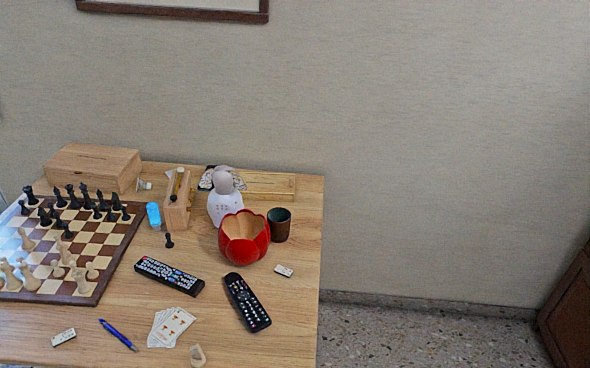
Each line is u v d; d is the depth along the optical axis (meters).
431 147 1.408
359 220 1.634
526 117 1.313
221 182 1.140
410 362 1.710
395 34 1.193
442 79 1.262
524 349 1.782
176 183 1.231
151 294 1.031
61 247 1.051
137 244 1.170
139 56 1.299
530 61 1.207
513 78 1.241
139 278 1.071
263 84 1.322
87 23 1.250
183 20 1.220
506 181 1.465
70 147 1.415
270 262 1.138
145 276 1.077
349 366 1.684
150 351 0.906
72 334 0.922
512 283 1.778
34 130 1.505
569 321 1.595
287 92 1.331
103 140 1.506
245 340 0.939
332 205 1.599
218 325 0.968
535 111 1.298
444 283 1.814
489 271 1.745
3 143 1.553
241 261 1.079
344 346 1.758
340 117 1.369
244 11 1.181
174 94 1.369
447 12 1.146
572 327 1.575
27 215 1.225
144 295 1.028
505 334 1.839
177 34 1.247
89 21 1.245
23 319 0.958
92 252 1.116
